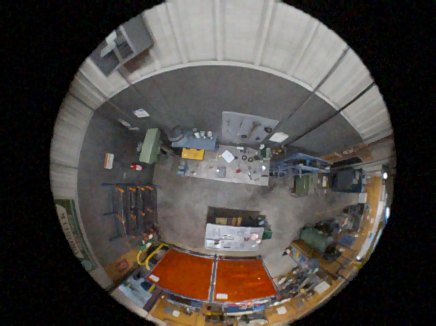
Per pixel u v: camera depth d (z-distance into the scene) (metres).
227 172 1.868
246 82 0.538
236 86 0.593
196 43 0.252
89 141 0.548
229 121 1.083
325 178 2.589
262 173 1.859
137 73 0.349
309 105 0.536
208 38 0.223
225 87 0.617
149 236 1.863
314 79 0.298
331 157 1.338
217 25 0.129
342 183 1.554
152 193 2.554
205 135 1.334
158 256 1.857
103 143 0.895
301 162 2.235
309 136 0.987
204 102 0.818
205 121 1.170
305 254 1.406
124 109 0.757
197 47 0.283
